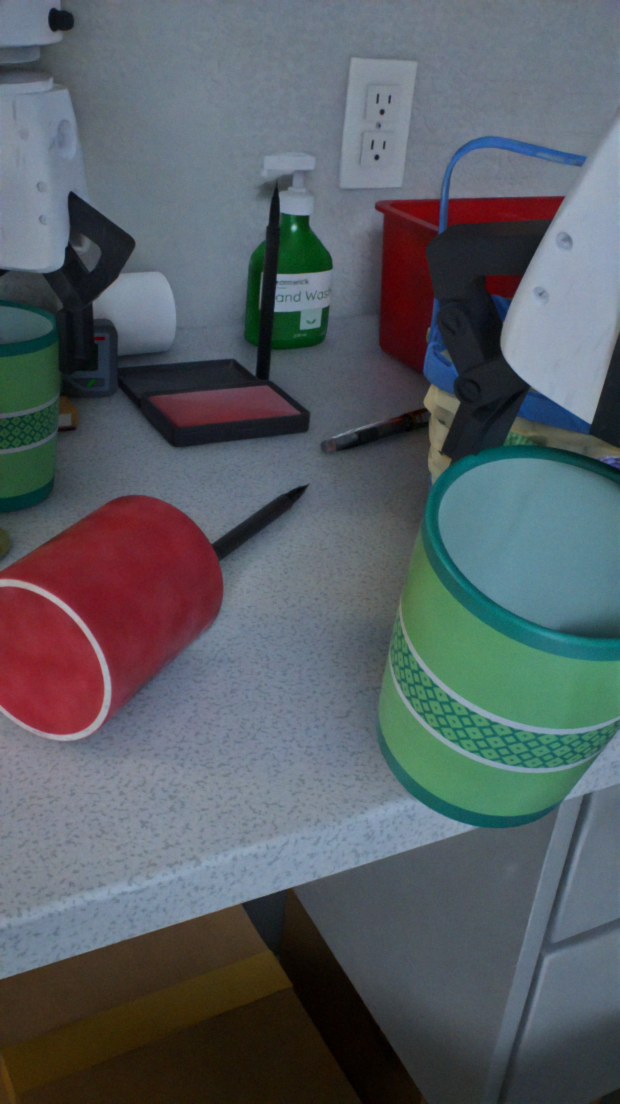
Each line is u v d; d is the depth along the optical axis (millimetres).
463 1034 729
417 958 771
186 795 469
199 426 780
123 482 726
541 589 407
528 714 335
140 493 714
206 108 940
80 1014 1014
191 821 455
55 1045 983
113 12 870
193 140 948
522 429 629
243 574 635
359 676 557
